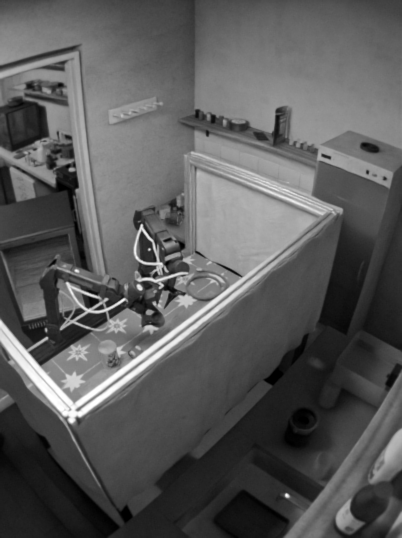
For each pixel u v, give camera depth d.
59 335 1.753
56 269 1.501
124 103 2.253
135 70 2.190
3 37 1.498
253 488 1.464
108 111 2.184
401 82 1.694
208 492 1.318
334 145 1.833
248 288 1.236
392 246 2.190
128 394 0.938
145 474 1.218
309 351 1.803
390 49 1.637
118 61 2.071
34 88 3.765
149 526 1.177
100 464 0.998
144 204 2.771
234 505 1.403
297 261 1.385
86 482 1.221
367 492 0.574
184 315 1.978
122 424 0.980
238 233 2.092
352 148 1.819
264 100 2.311
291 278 1.399
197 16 2.282
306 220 1.758
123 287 1.594
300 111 2.188
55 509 1.962
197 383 1.188
